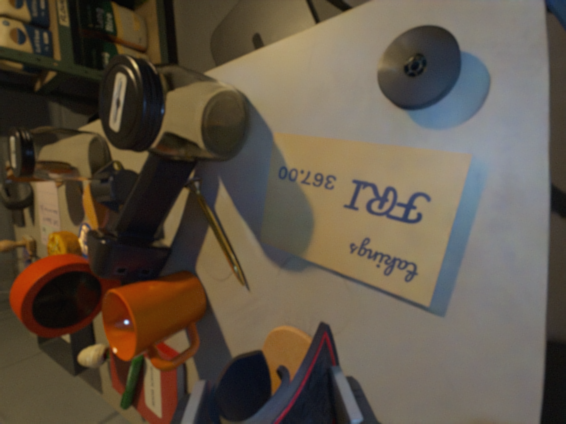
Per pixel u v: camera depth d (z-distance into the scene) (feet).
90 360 1.696
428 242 0.646
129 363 1.580
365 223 0.728
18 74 3.911
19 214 2.743
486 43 0.573
